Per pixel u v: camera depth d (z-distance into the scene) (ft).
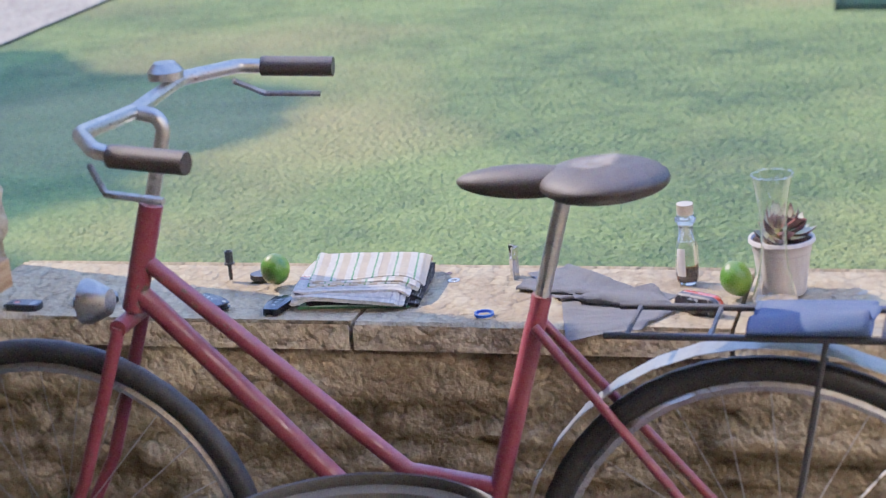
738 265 10.070
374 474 8.333
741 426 9.881
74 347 9.425
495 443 10.365
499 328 10.024
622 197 8.196
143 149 7.982
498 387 10.230
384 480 8.333
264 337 10.422
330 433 10.562
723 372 8.513
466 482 9.046
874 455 9.710
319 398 9.129
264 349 9.148
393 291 10.443
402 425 10.424
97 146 8.100
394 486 8.322
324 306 10.533
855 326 8.112
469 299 10.500
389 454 9.117
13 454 11.167
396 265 10.684
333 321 10.350
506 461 8.950
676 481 10.067
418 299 10.480
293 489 8.303
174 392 9.360
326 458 9.244
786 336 8.228
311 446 9.236
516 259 10.751
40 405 11.049
